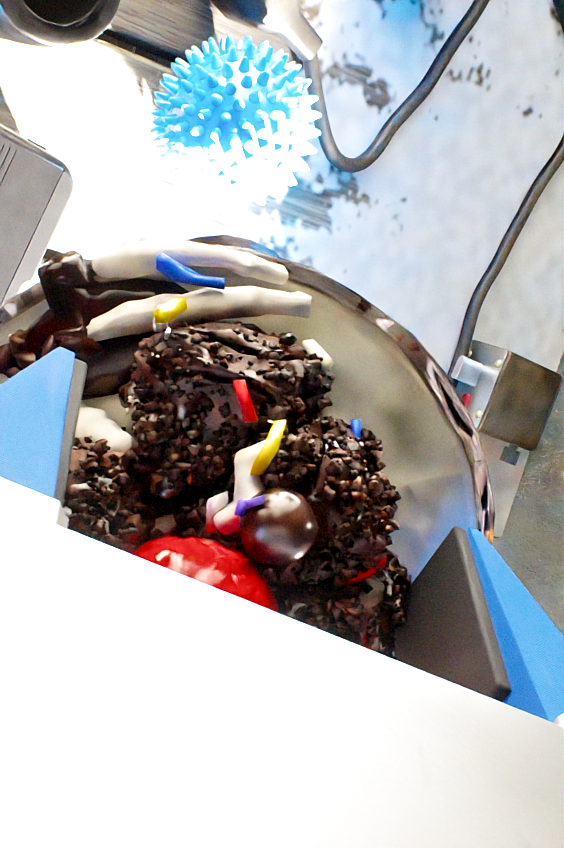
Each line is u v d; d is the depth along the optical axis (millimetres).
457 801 95
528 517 1227
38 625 87
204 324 165
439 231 666
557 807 100
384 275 652
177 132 518
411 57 624
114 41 1144
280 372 157
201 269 171
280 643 100
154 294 170
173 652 92
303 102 520
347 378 174
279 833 83
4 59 506
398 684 103
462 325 690
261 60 509
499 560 166
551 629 156
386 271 652
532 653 147
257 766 87
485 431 684
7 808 74
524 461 754
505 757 102
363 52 607
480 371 687
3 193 487
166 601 97
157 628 93
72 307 169
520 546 1227
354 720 96
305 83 523
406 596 172
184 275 165
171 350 157
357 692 99
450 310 686
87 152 538
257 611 101
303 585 160
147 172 557
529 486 1226
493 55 655
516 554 1227
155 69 546
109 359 169
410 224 653
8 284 498
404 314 667
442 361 692
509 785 100
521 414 696
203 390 157
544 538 1225
